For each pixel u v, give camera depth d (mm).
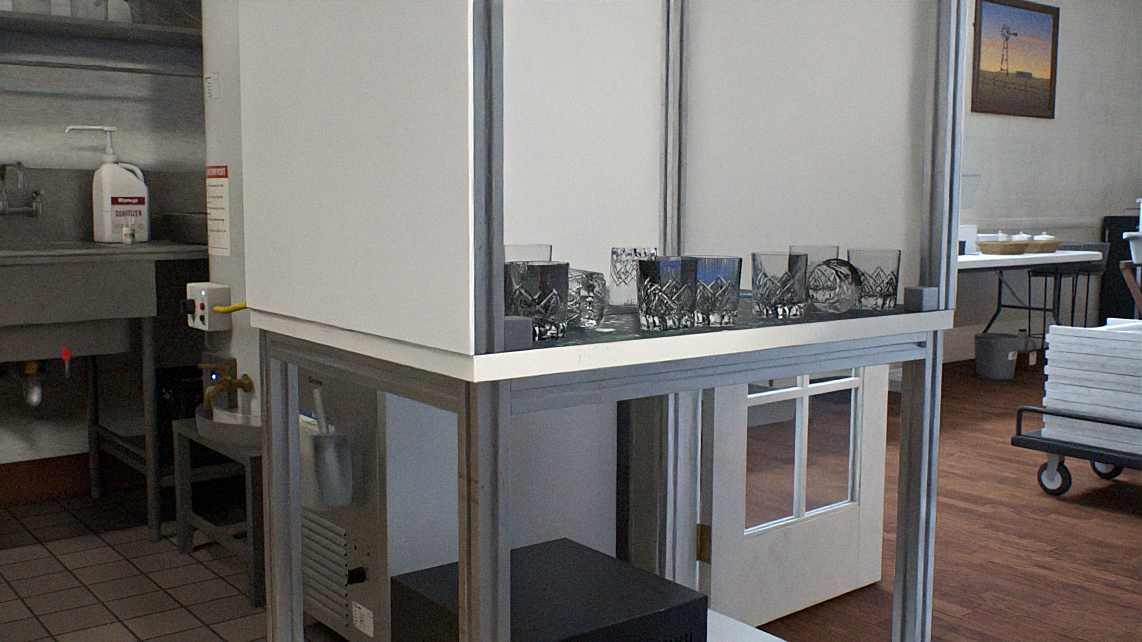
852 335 1622
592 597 1622
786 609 2816
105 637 2680
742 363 1505
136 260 3258
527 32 2026
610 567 1754
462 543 1297
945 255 1742
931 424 1784
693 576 2637
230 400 2997
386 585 2216
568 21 2079
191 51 4062
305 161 1541
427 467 2247
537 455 2419
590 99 2126
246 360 2982
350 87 1418
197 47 4074
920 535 1786
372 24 1361
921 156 1799
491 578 1296
